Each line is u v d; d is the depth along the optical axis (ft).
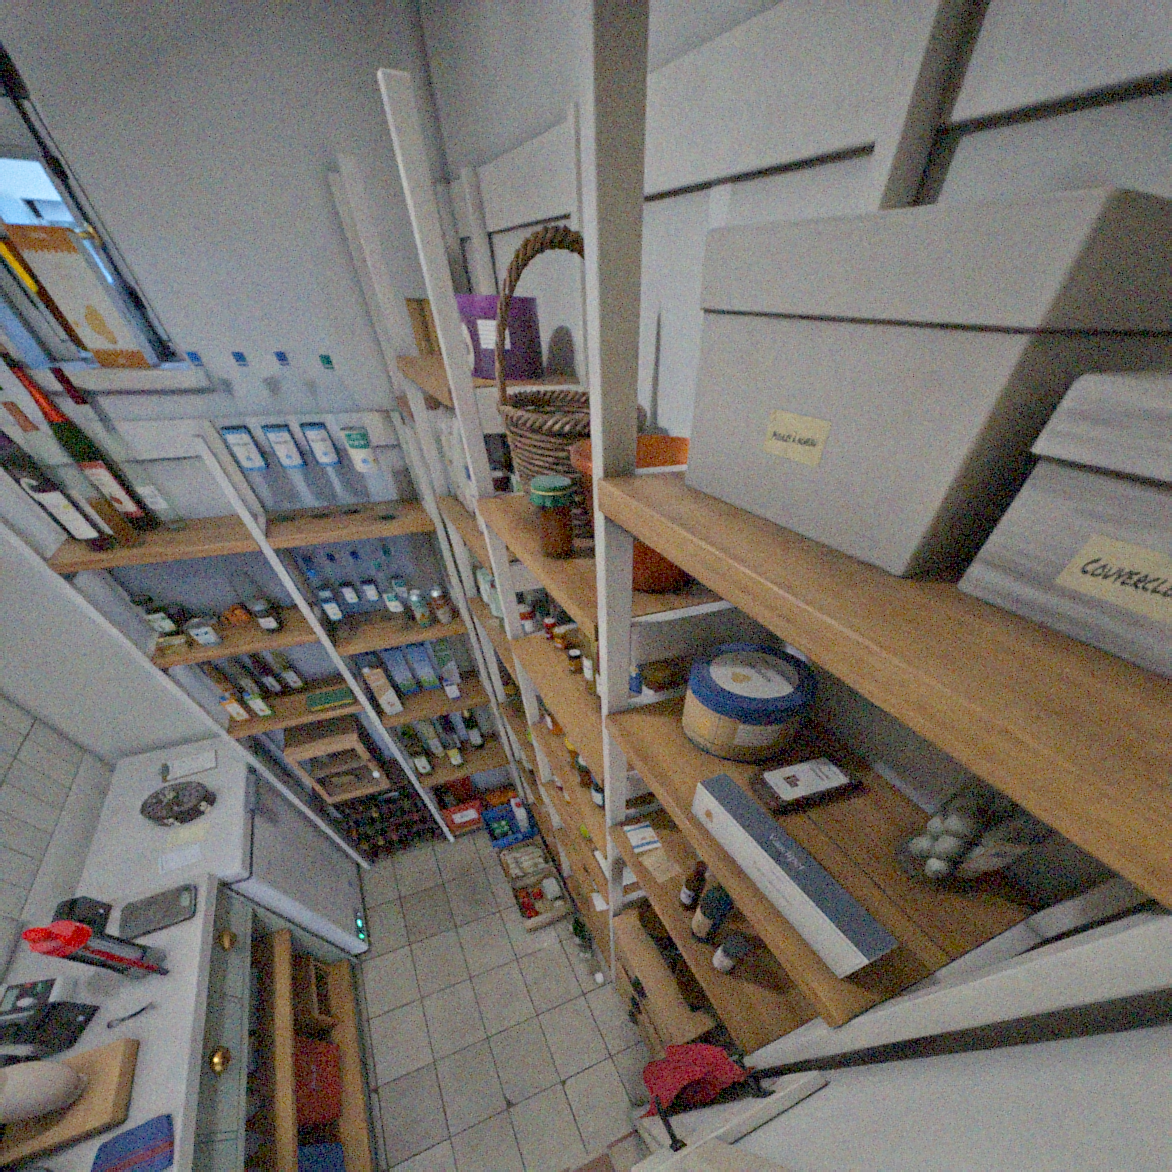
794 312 0.777
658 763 1.790
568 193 2.111
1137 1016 0.638
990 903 1.407
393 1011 6.334
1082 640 0.678
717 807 1.436
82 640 4.430
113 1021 3.293
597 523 1.369
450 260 3.515
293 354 3.596
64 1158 2.801
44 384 3.189
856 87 1.058
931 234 0.594
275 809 5.681
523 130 2.286
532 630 3.703
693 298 1.741
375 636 4.927
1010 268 0.548
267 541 3.802
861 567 0.856
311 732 5.832
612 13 0.714
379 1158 5.262
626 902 4.090
